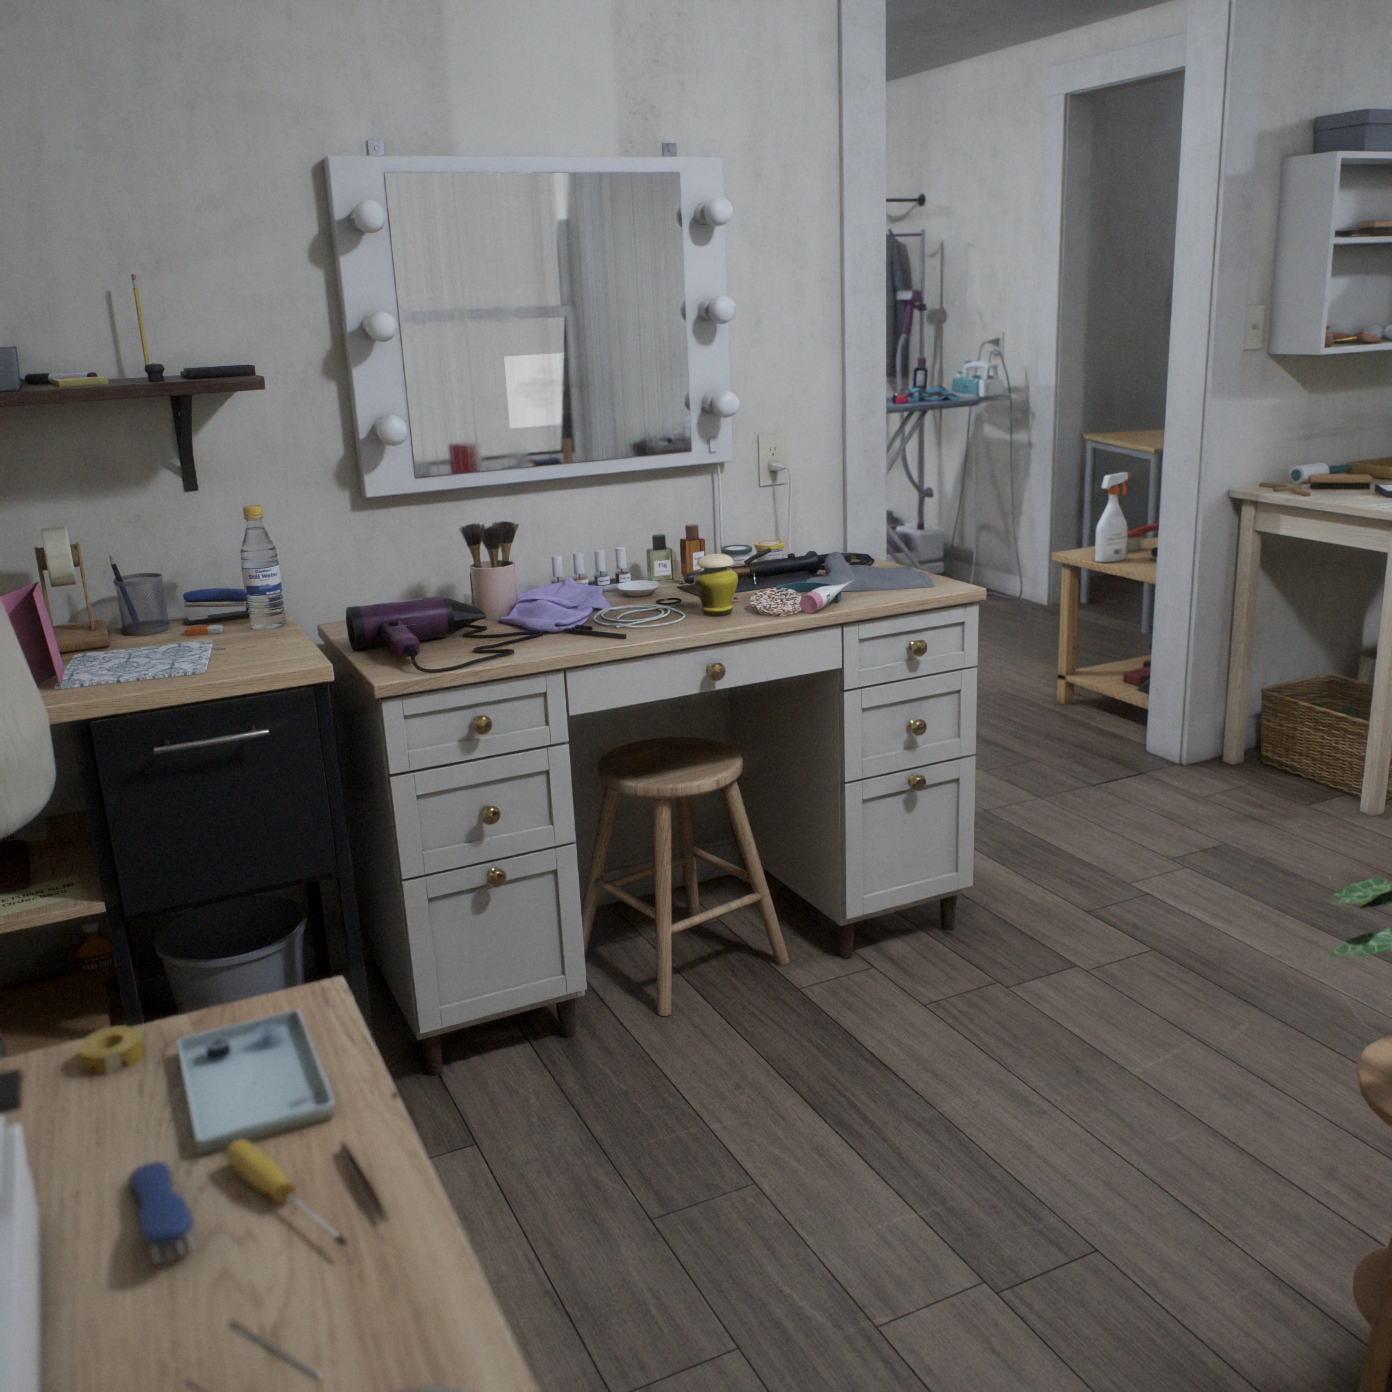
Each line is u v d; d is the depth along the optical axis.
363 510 2.614
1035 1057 2.388
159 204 2.329
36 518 2.365
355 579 2.640
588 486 2.807
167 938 2.385
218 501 2.492
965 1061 2.385
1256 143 3.344
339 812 2.202
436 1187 0.925
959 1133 2.183
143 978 2.644
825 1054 2.426
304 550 2.583
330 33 2.381
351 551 2.623
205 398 2.439
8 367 2.059
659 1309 1.830
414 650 2.201
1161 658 3.789
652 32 2.632
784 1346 1.756
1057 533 5.637
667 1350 1.758
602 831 2.711
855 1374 1.706
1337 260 3.580
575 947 2.432
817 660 2.510
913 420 6.413
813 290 2.925
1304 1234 1.919
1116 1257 1.891
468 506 2.704
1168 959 2.711
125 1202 0.922
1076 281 5.361
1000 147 5.533
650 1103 2.301
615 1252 1.944
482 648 2.324
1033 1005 2.561
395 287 2.494
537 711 2.293
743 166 2.784
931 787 2.718
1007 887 3.066
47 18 2.191
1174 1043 2.413
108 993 2.467
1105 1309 1.796
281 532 2.556
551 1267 1.919
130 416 2.391
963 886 2.812
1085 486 5.589
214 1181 0.941
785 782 2.838
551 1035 2.528
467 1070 2.424
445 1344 0.784
